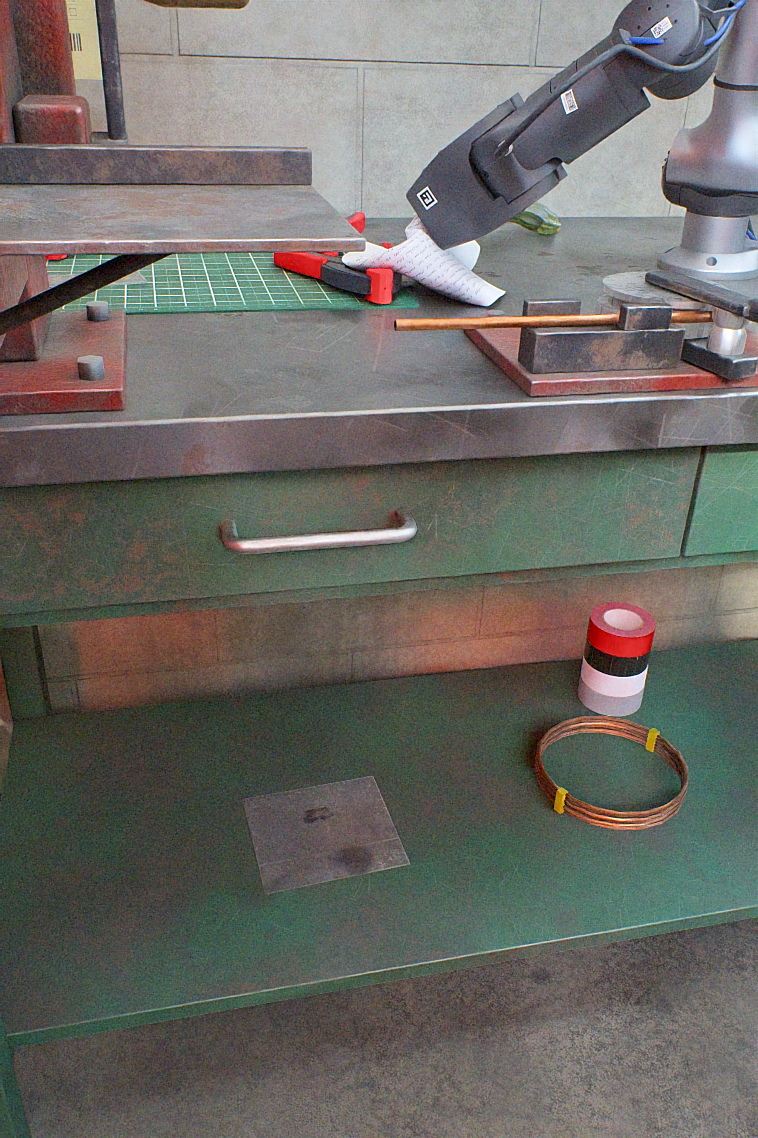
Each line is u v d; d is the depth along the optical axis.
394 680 1.519
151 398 0.639
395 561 0.737
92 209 0.378
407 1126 1.130
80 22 1.089
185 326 0.789
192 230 0.348
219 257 1.007
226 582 0.713
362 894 1.145
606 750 1.390
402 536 0.682
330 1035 1.228
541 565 0.769
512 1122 1.139
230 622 1.521
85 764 1.325
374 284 0.850
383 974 1.058
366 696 1.480
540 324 0.670
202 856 1.188
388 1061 1.200
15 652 1.355
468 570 0.756
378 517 0.715
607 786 1.324
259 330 0.786
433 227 0.885
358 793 1.293
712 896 1.161
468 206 0.854
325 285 0.917
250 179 0.444
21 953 1.057
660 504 0.766
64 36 0.666
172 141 1.170
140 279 0.903
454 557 0.747
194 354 0.725
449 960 1.072
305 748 1.370
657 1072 1.200
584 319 0.675
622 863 1.202
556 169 0.855
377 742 1.387
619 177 1.313
